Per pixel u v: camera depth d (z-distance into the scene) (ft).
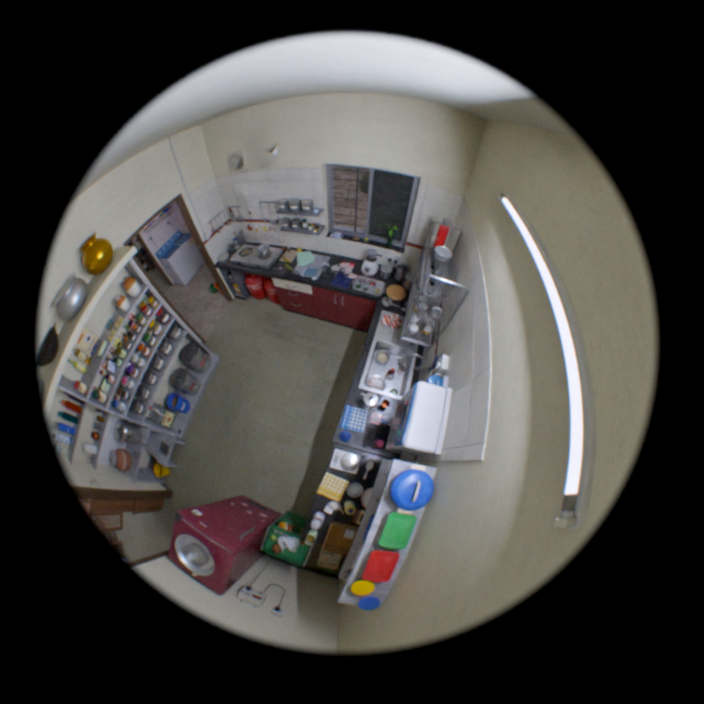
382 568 1.990
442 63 0.481
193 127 3.863
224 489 6.748
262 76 0.887
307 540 3.906
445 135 3.703
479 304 3.228
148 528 4.744
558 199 1.142
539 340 1.543
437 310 5.406
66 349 1.984
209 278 12.419
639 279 0.373
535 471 1.054
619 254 0.520
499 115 1.565
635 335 0.432
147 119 0.665
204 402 8.550
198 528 2.912
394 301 7.926
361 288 8.196
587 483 0.487
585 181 0.661
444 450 2.936
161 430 6.465
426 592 1.216
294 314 10.949
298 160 5.651
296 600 3.003
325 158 5.444
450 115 3.077
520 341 1.884
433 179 5.106
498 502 1.287
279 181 6.518
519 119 1.172
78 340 2.925
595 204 0.640
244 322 10.695
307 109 3.864
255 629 1.327
